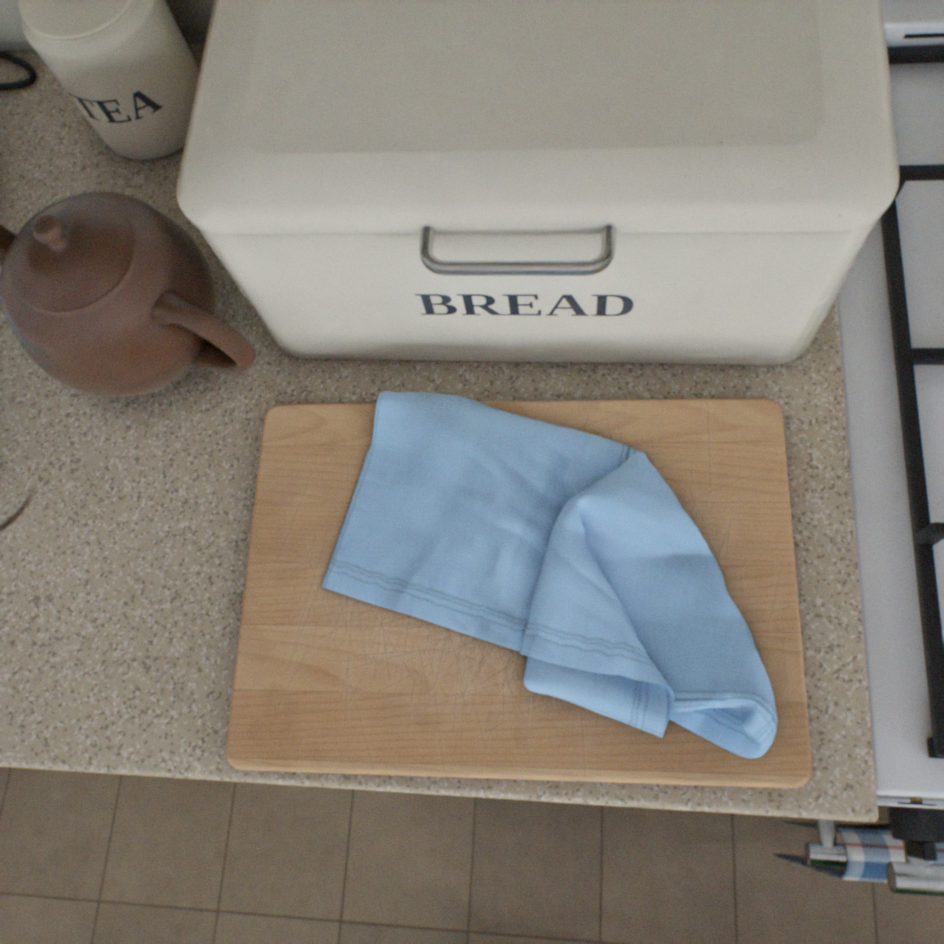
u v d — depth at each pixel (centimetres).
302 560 59.6
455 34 51.8
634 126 48.4
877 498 60.1
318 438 62.4
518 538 57.1
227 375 67.3
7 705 60.8
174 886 142.4
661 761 53.1
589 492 56.1
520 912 135.9
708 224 47.5
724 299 54.7
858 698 55.2
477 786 55.9
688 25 50.2
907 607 57.6
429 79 50.9
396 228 49.6
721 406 60.0
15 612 62.9
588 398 63.6
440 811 141.8
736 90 48.5
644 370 63.8
